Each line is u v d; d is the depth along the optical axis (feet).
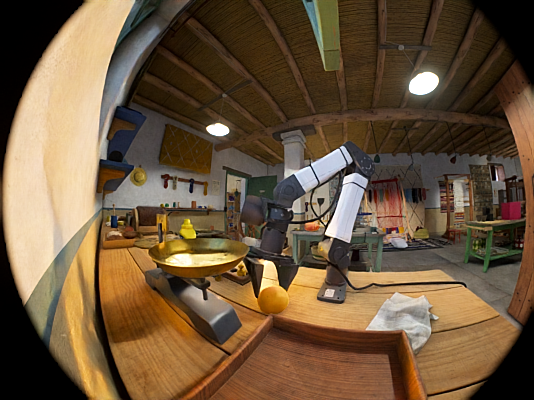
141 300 0.665
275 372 0.357
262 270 0.880
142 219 2.686
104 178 1.488
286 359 0.433
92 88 0.213
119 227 3.001
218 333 0.539
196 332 0.561
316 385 0.278
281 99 7.088
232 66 4.329
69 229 0.258
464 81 2.282
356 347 0.447
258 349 0.493
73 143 0.226
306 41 3.483
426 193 11.085
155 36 1.146
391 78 4.354
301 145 8.275
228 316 0.657
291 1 1.940
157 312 0.616
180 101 6.228
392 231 10.890
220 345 0.506
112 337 0.255
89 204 0.819
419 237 10.095
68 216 0.255
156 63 3.330
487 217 2.822
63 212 0.203
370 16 1.931
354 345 0.463
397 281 1.040
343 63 4.291
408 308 0.531
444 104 4.368
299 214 7.620
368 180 1.247
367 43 3.036
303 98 6.956
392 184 12.859
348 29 2.676
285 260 1.015
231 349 0.491
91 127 0.421
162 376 0.215
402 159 12.488
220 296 1.005
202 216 10.331
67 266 0.176
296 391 0.258
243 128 10.219
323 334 0.544
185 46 3.090
